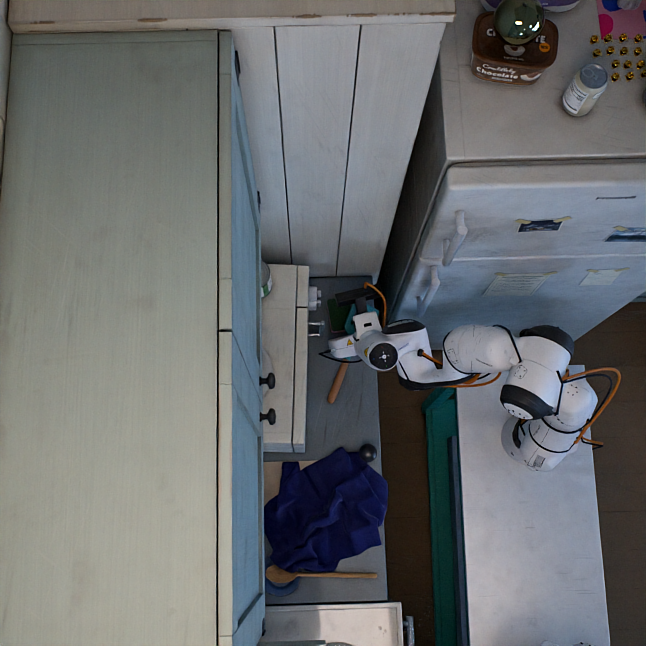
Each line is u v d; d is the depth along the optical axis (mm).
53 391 1064
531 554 2320
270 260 2247
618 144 1698
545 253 2101
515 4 1564
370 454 2172
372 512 2215
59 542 1017
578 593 2294
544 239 1996
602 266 2223
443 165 1731
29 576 1006
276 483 2248
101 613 996
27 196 1132
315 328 2363
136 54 1188
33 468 1039
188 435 1050
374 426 2293
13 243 1115
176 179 1139
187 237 1118
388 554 3085
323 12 1181
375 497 2213
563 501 2357
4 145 1161
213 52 1190
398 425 3207
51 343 1080
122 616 995
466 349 1842
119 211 1127
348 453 2264
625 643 3009
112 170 1142
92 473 1038
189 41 1194
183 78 1179
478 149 1694
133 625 993
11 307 1092
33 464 1041
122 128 1159
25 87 1174
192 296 1097
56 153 1149
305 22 1192
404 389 3243
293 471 2239
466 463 2383
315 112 1451
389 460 3173
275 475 2254
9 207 1128
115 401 1061
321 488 2232
